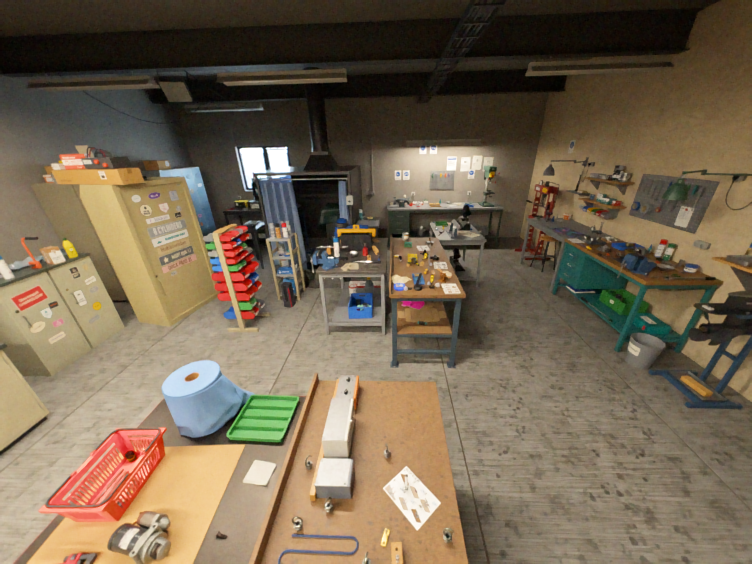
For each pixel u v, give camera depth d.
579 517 1.817
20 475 2.128
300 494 1.150
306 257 6.261
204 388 1.417
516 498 1.922
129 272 3.620
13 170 3.608
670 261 3.285
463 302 4.333
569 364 3.073
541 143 6.233
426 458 1.272
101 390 2.875
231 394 1.566
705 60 2.959
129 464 1.367
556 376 2.919
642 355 2.919
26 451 2.299
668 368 2.989
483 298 4.433
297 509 1.102
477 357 3.205
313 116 5.107
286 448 1.433
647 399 2.636
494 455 2.191
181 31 3.218
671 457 2.149
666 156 3.383
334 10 2.841
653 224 3.555
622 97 4.030
